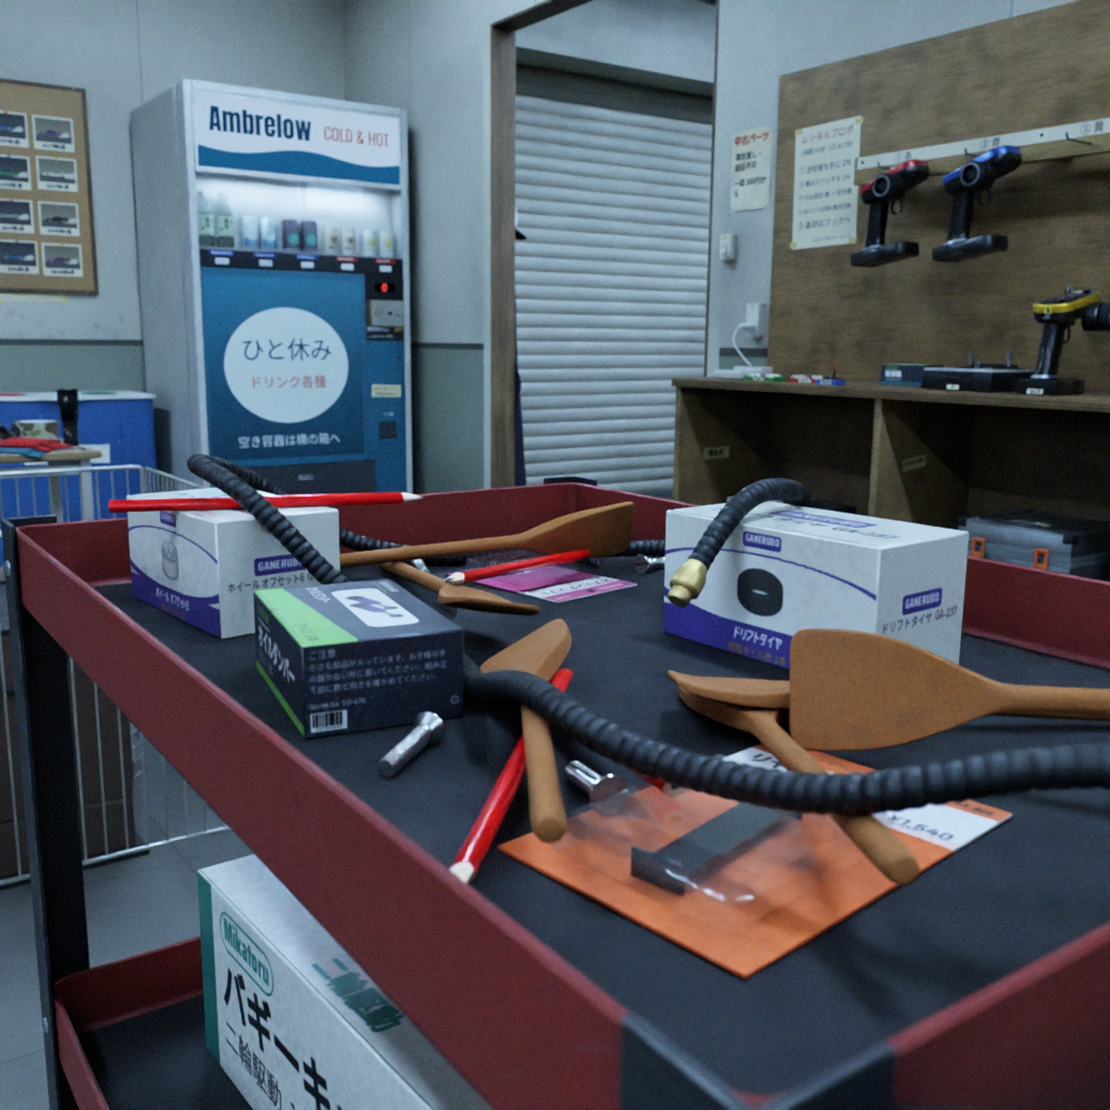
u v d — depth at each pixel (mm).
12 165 4290
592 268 5856
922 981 289
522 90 5454
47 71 4317
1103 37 2194
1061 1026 224
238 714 361
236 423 4207
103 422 4248
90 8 4368
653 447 6285
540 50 5139
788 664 560
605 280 5915
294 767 323
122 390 4660
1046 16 2285
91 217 4474
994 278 2439
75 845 761
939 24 2506
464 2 4114
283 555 624
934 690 423
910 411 2382
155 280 4415
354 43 4874
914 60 2551
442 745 453
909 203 2599
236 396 4191
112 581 741
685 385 2801
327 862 309
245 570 610
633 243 5982
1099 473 2287
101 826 2019
